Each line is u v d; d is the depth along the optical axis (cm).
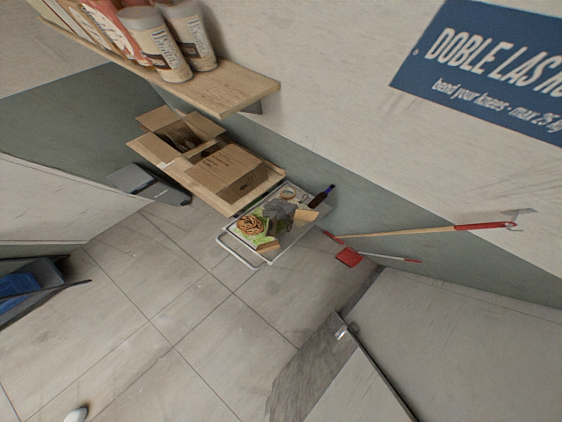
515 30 17.4
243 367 122.1
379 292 120.8
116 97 95.5
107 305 138.2
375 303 114.5
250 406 113.5
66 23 48.8
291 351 126.1
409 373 67.3
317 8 25.4
